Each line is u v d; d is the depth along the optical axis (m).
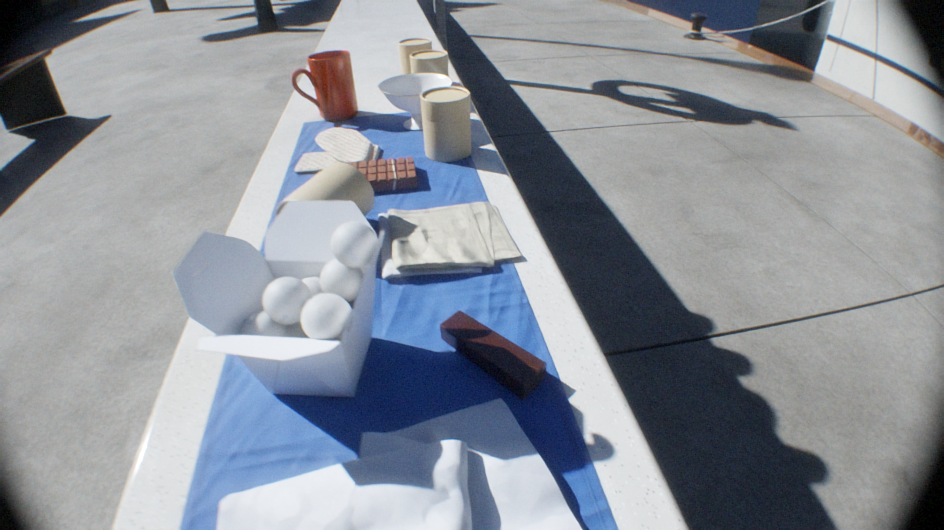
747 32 5.626
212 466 0.336
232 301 0.354
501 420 0.353
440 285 0.498
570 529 0.285
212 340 0.306
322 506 0.287
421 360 0.416
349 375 0.359
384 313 0.466
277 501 0.299
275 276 0.411
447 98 0.701
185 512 0.307
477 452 0.328
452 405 0.377
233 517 0.303
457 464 0.304
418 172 0.715
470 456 0.327
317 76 0.849
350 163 0.727
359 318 0.366
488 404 0.370
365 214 0.582
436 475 0.293
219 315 0.339
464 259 0.513
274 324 0.348
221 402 0.384
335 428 0.363
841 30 3.844
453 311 0.465
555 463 0.333
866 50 3.610
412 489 0.287
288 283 0.342
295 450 0.348
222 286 0.353
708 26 6.387
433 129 0.709
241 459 0.342
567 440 0.348
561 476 0.325
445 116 0.690
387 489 0.287
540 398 0.379
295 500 0.295
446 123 0.697
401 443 0.326
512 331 0.440
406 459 0.303
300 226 0.400
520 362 0.382
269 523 0.293
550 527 0.286
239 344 0.299
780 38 5.626
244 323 0.347
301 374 0.364
